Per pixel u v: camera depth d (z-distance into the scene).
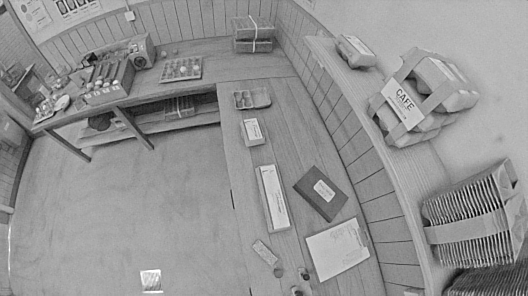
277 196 0.720
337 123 0.904
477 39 0.186
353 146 0.803
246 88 1.113
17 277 0.751
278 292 0.598
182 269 1.237
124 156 1.667
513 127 0.153
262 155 0.887
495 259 0.105
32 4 0.480
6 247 0.856
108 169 1.579
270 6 1.282
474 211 0.178
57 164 1.525
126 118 1.227
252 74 1.189
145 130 1.561
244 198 0.778
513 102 0.142
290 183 0.826
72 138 1.715
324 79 0.936
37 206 1.239
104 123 1.549
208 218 1.460
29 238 1.040
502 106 0.174
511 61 0.119
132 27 1.132
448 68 0.226
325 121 1.019
